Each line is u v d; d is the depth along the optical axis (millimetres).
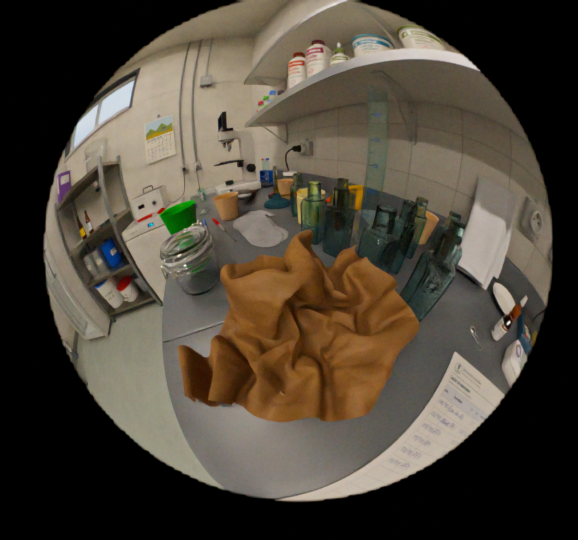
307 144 619
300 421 77
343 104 377
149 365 570
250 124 660
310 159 690
